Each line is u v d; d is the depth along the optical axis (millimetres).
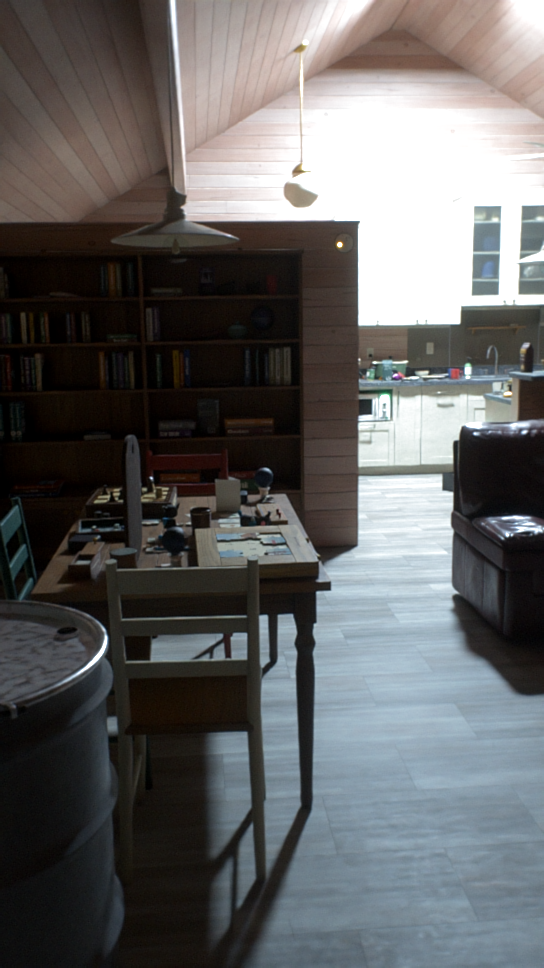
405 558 5410
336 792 2730
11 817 1438
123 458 2544
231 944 2072
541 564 3800
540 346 8817
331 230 5363
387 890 2257
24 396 5372
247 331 5279
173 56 3770
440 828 2528
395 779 2801
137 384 5416
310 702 2571
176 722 2251
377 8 7065
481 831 2510
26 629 1820
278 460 5576
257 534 2826
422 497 7278
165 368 5413
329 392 5540
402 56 8223
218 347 5418
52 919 1522
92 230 5260
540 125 8440
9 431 5278
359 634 4106
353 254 5400
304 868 2353
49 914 1515
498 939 2074
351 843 2462
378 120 8306
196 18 4745
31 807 1462
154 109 6018
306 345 5489
